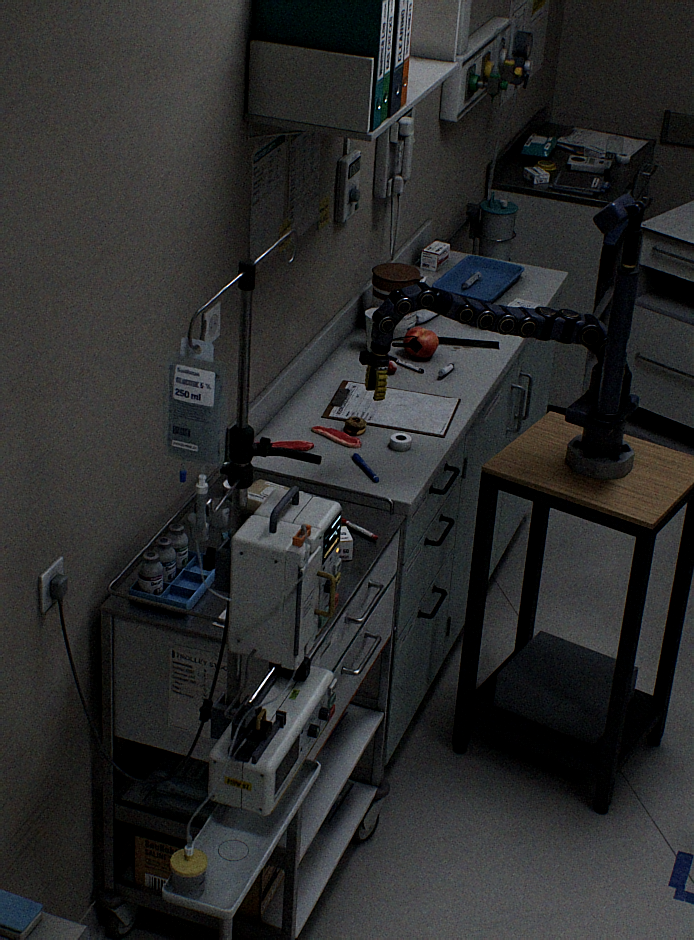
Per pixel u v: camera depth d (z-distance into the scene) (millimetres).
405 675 4342
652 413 6229
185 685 3491
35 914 2682
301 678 3029
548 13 6400
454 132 5464
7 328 2915
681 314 5799
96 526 3447
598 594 5339
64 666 3444
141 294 3415
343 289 4692
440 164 5384
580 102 6784
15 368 2973
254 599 2770
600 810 4401
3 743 3249
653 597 5342
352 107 3628
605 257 6444
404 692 4374
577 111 6804
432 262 5214
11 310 2915
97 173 3115
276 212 4052
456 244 5805
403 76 3796
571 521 5732
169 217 3465
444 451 4190
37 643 3299
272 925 3726
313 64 3616
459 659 4985
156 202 3389
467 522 4676
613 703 4245
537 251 6052
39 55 2820
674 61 6586
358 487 4006
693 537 4346
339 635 3542
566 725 4433
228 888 2820
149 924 3968
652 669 4996
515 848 4273
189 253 3604
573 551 5561
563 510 4107
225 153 3676
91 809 3746
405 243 5167
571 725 4424
